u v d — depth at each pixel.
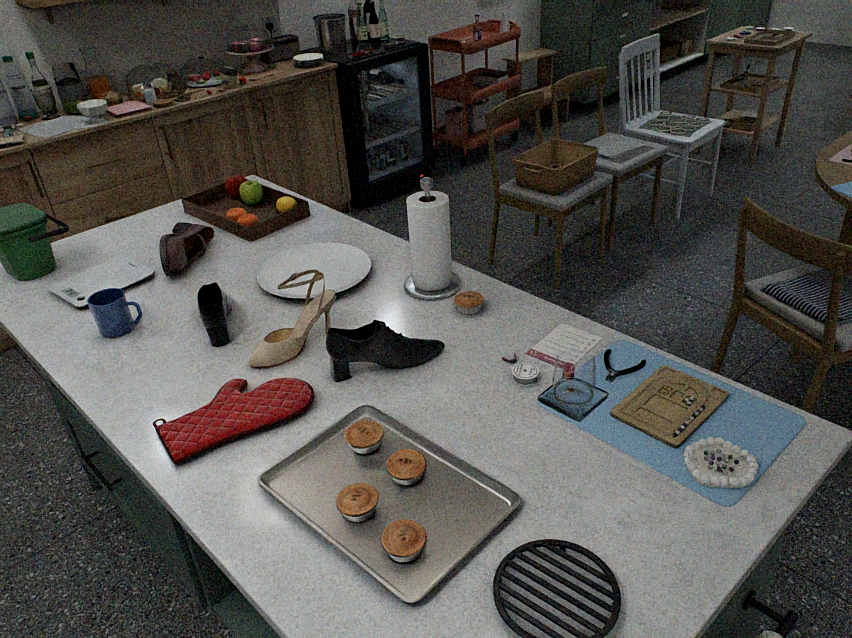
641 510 1.174
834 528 2.245
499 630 1.009
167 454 1.351
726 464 1.238
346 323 1.697
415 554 1.092
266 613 1.055
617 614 1.000
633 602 1.034
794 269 2.674
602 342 1.573
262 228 2.107
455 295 1.776
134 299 1.850
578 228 4.082
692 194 4.375
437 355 1.567
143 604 2.154
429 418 1.393
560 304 3.416
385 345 1.485
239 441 1.369
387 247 2.017
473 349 1.578
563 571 1.084
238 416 1.389
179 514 1.225
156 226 2.223
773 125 5.292
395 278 1.865
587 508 1.183
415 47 4.242
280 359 1.565
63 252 2.103
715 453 1.261
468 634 1.006
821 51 6.883
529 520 1.168
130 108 3.386
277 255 1.964
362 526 1.176
